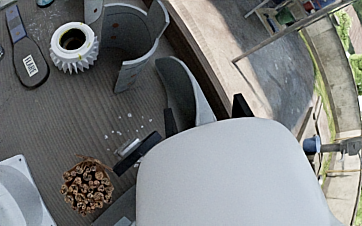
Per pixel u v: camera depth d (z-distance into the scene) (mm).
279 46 2194
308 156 1845
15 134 178
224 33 1597
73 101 227
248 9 2006
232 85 1480
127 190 237
